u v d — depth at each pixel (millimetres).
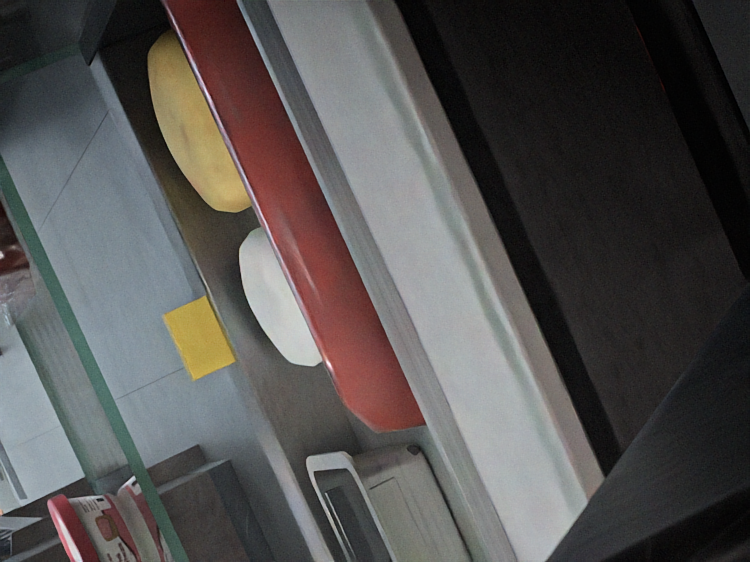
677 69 959
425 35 888
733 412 75
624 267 921
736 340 97
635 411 925
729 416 74
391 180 944
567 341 913
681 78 960
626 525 65
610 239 918
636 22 952
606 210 917
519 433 942
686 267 931
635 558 60
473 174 878
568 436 893
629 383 923
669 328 929
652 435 82
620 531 64
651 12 954
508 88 901
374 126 930
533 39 904
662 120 925
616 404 922
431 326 992
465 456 1055
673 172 927
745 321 104
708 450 70
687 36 960
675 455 73
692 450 72
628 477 74
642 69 921
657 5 955
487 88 898
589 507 73
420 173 901
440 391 1049
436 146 871
